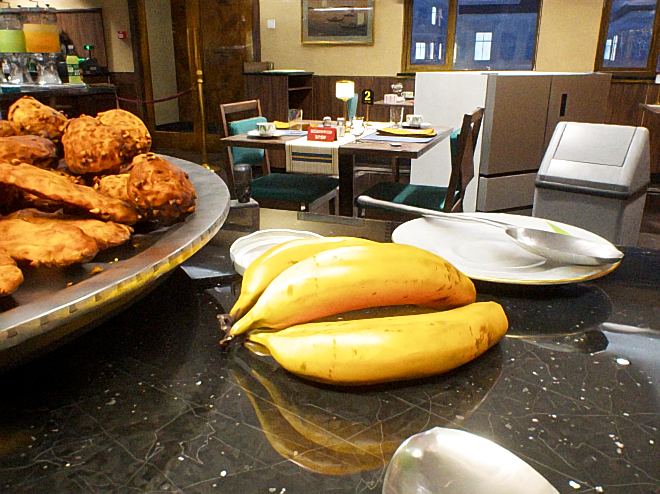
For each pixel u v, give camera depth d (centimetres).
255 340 31.4
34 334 22.4
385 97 457.3
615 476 22.6
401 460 20.4
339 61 597.8
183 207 36.9
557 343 33.2
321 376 27.7
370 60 585.9
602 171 217.2
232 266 43.0
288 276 28.9
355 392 28.2
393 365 27.1
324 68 605.8
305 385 28.8
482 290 40.7
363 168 591.6
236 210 61.6
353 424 25.7
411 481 19.9
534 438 24.9
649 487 22.0
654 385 28.9
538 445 24.4
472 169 273.8
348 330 27.5
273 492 21.7
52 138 45.6
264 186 286.5
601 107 342.4
